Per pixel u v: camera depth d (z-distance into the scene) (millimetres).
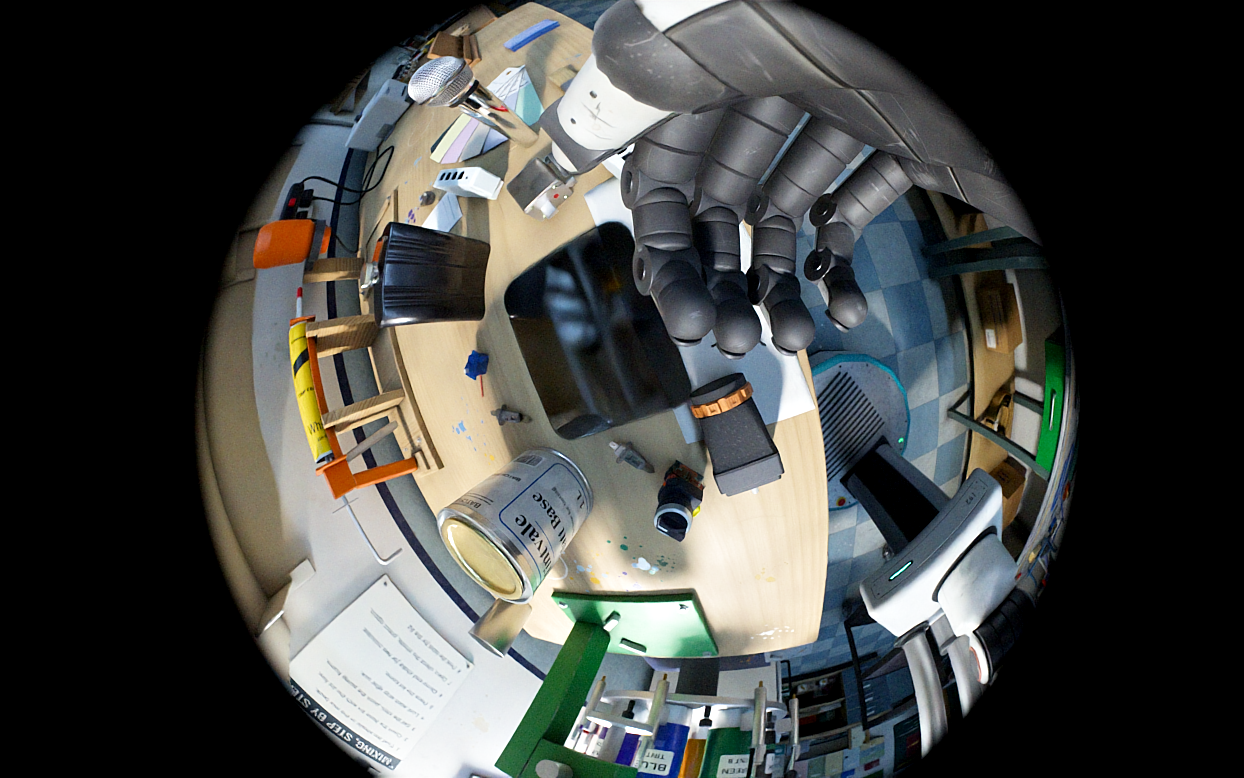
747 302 89
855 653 835
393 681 167
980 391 490
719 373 211
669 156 56
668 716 323
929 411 792
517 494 203
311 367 174
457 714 226
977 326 424
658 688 368
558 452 277
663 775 174
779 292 89
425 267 163
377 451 363
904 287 686
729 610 297
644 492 267
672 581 301
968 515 148
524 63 113
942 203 305
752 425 170
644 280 89
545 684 249
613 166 139
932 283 608
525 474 229
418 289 164
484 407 293
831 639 1387
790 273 90
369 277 115
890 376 639
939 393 746
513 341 254
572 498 248
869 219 61
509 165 189
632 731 184
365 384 359
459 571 450
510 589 186
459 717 224
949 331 636
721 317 90
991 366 424
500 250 226
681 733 281
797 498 225
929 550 190
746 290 98
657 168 61
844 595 1223
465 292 219
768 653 545
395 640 232
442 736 151
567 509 236
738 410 171
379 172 224
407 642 252
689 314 77
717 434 179
